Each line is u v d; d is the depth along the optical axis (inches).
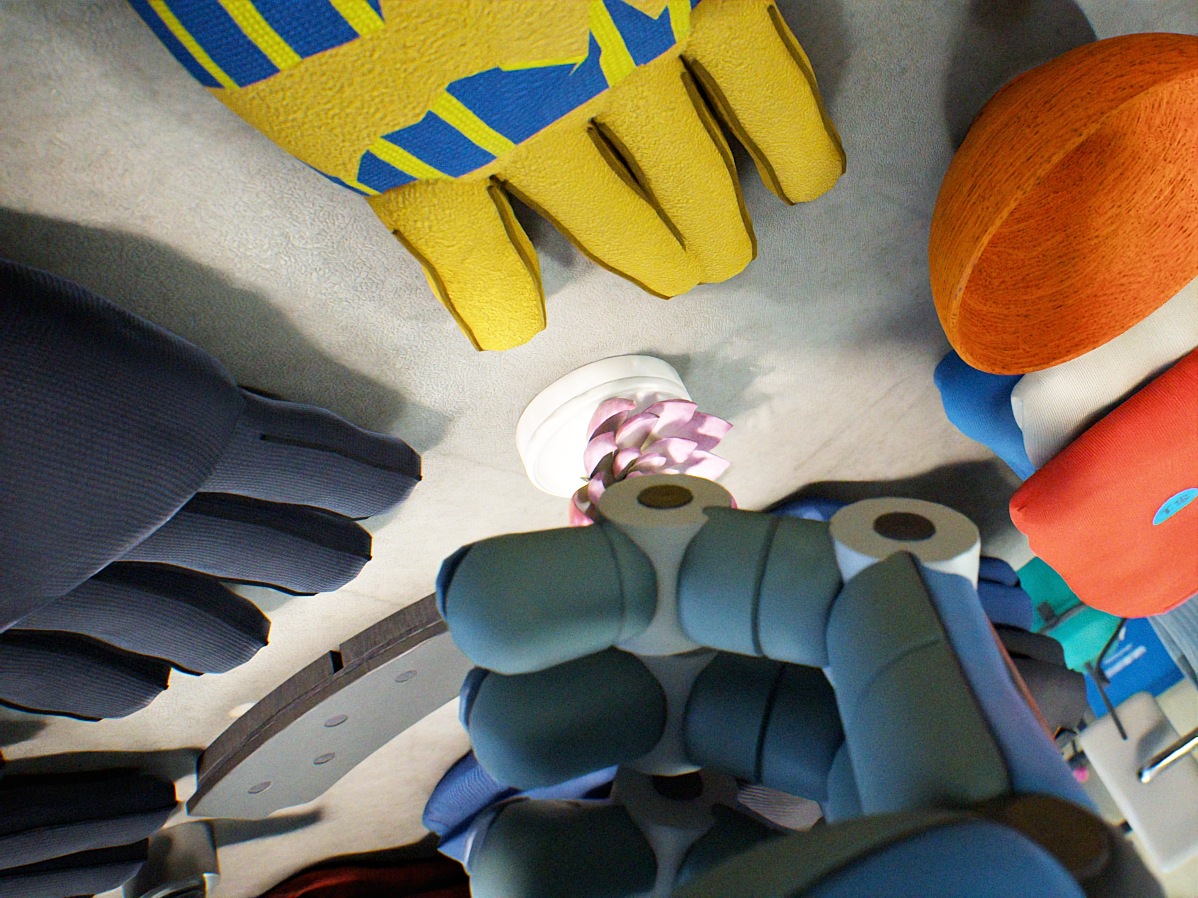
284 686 13.67
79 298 7.50
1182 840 39.16
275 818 16.56
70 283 7.56
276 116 7.01
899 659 5.44
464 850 7.33
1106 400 14.89
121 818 12.67
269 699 13.67
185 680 12.61
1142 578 19.14
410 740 16.93
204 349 9.14
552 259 10.47
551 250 10.37
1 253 7.60
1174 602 22.71
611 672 7.21
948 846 3.63
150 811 12.96
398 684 13.95
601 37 7.64
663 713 7.37
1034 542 15.32
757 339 13.38
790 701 7.26
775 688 7.35
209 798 13.66
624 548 6.70
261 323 9.24
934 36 10.86
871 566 6.36
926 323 15.31
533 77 7.59
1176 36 10.57
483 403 11.58
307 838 17.72
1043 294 13.73
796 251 12.41
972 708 4.83
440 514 12.73
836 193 11.98
